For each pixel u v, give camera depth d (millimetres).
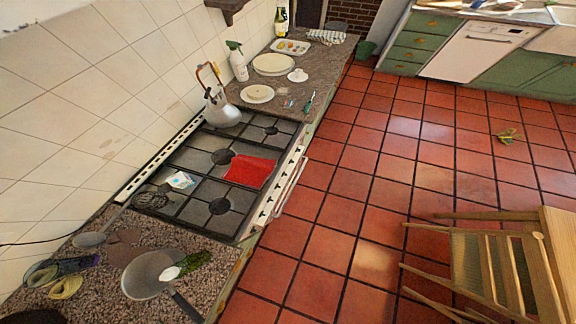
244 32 1068
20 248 553
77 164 594
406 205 1567
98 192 695
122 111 648
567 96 2057
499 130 1997
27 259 581
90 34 492
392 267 1329
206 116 873
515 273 709
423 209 1549
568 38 1575
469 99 2255
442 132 1984
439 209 1548
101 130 614
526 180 1686
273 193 955
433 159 1806
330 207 1560
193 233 677
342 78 2482
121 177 754
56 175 556
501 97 2273
